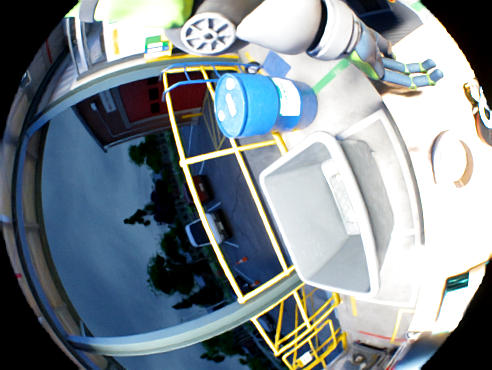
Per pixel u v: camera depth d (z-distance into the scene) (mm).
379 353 574
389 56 92
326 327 3474
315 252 969
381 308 881
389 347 548
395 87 160
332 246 1028
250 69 1485
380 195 674
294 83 1000
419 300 141
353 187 465
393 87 164
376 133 806
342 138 1068
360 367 696
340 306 1459
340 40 59
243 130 966
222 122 1171
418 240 620
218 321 944
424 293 134
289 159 706
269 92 869
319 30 59
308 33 58
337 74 865
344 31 51
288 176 1046
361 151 688
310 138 560
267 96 866
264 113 910
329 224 1067
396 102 173
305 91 1040
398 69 93
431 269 136
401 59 115
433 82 55
